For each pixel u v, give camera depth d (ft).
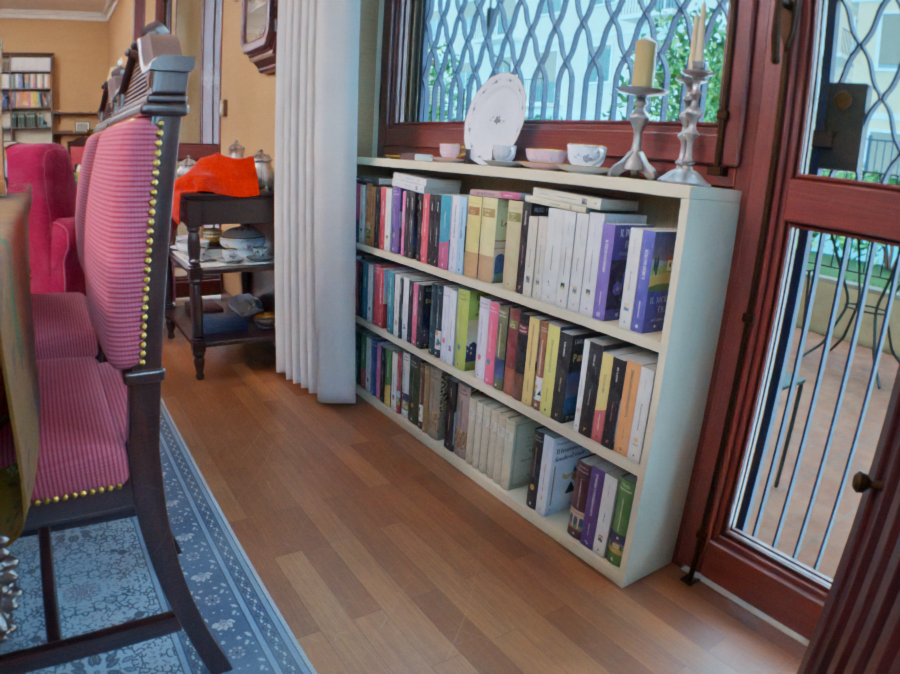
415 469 5.969
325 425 6.790
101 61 28.251
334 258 6.765
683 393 4.099
